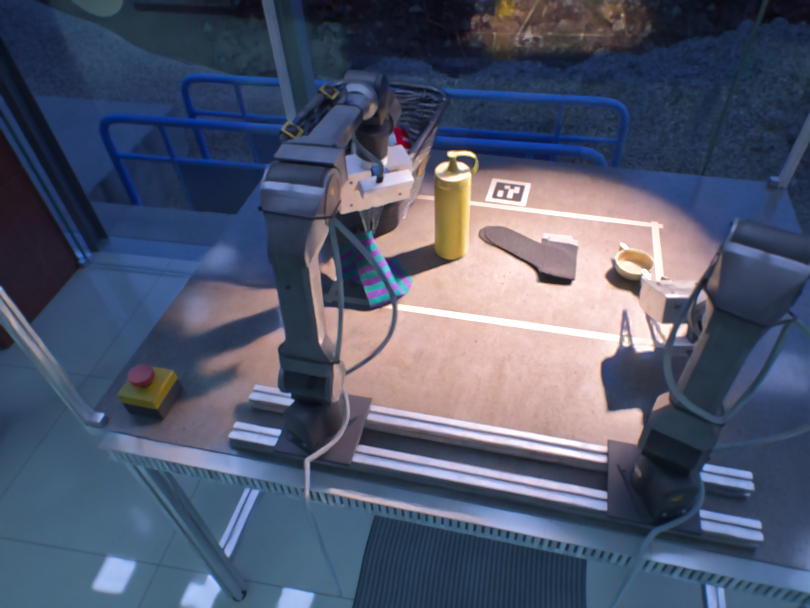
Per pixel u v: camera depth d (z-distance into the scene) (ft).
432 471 2.952
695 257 4.174
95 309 8.128
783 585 2.649
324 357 2.676
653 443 2.529
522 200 4.692
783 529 2.814
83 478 6.347
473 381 3.458
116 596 5.499
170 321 3.851
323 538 5.831
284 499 6.125
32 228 7.802
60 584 5.587
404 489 3.010
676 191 4.731
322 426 2.962
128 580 5.597
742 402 2.228
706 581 2.790
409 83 4.514
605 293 3.943
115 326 7.896
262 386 3.343
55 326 7.920
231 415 3.330
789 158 4.590
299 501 6.106
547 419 3.266
